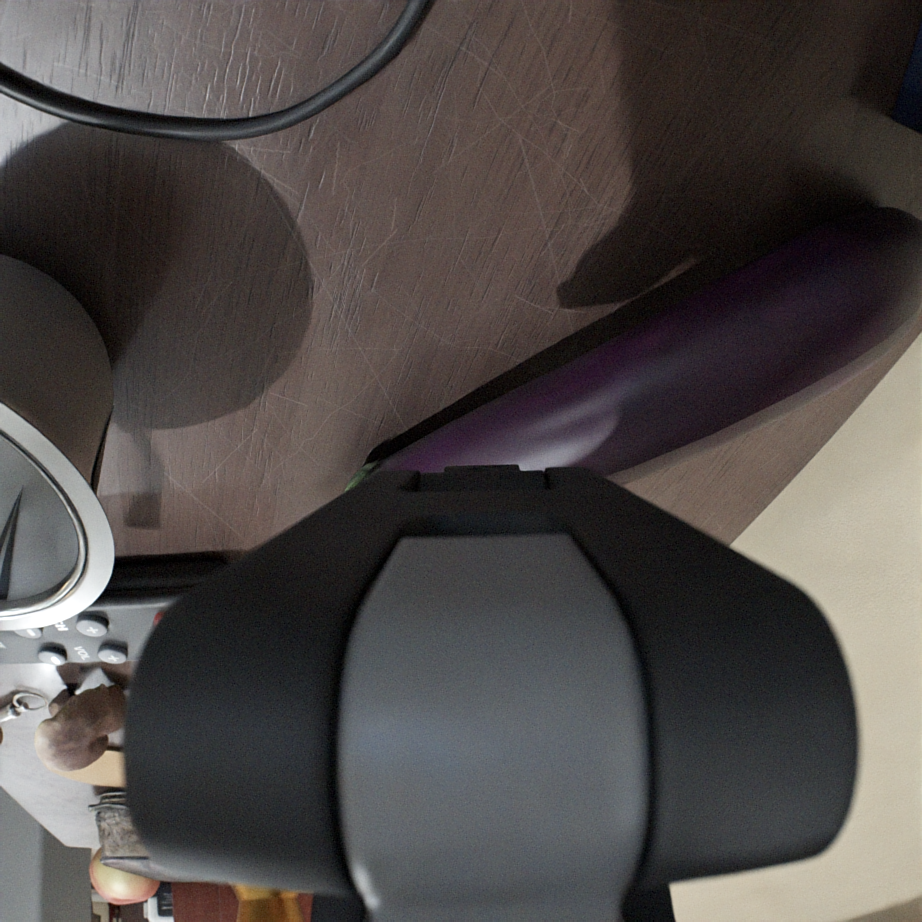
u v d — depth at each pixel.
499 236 0.148
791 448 0.248
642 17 0.111
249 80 0.106
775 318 0.138
